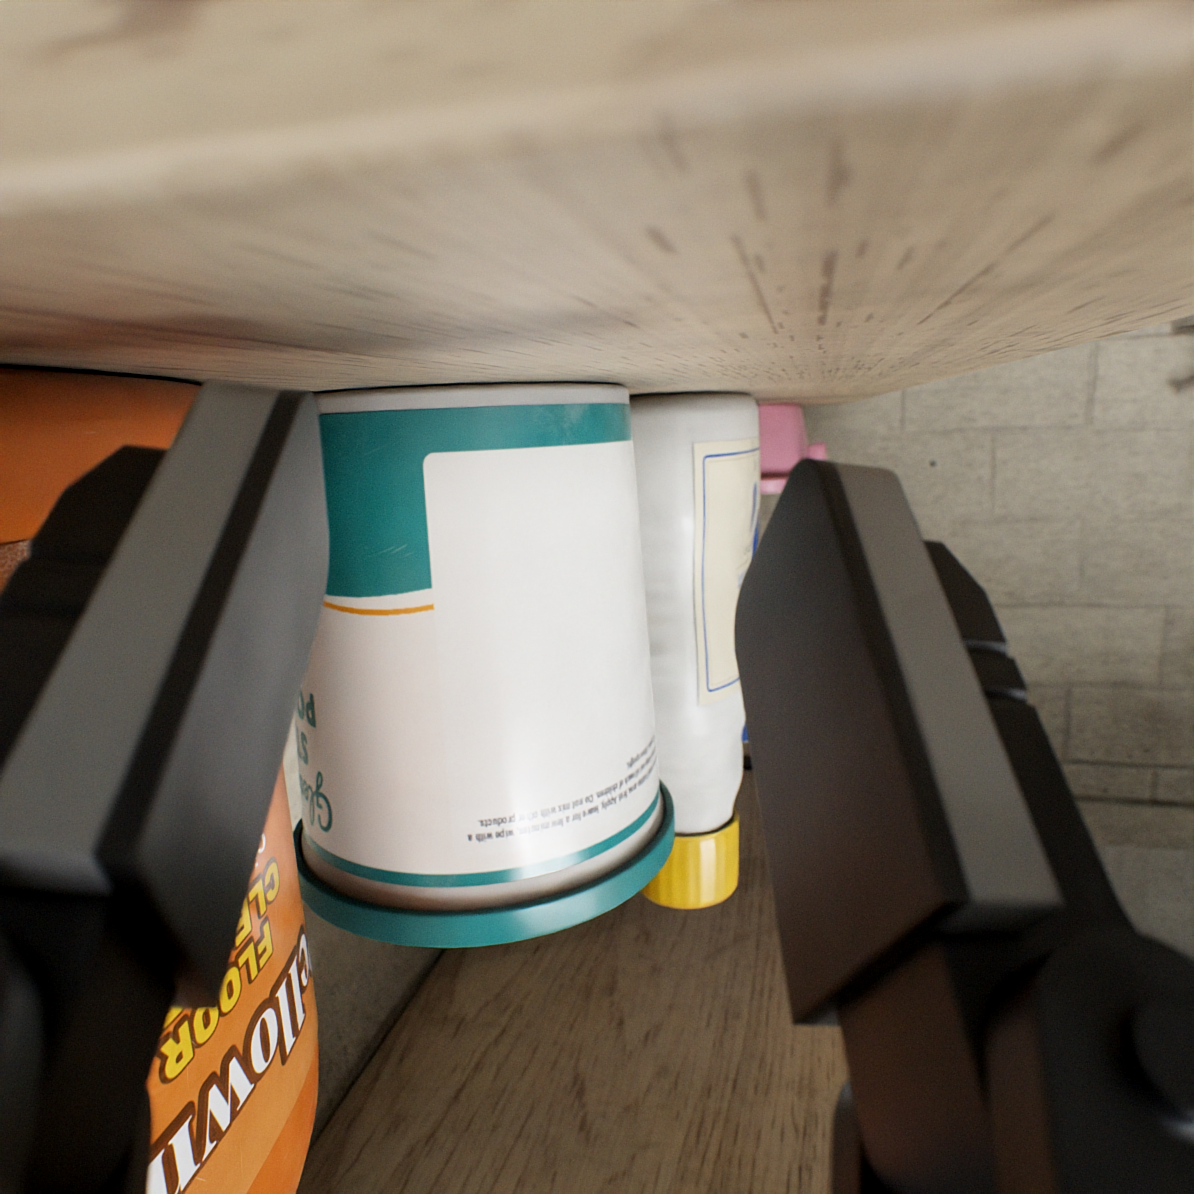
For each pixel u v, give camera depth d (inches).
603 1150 12.97
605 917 19.19
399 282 2.10
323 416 7.21
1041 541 47.42
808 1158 12.68
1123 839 49.83
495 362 4.93
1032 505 47.14
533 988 16.83
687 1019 15.77
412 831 7.63
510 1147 13.09
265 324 2.77
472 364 5.00
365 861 7.86
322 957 13.72
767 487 28.05
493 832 7.64
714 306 2.82
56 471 3.74
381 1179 12.61
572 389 7.49
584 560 7.74
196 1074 4.61
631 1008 16.14
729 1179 12.38
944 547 2.60
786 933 2.36
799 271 2.19
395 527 7.17
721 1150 12.88
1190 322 43.56
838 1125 2.10
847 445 48.74
